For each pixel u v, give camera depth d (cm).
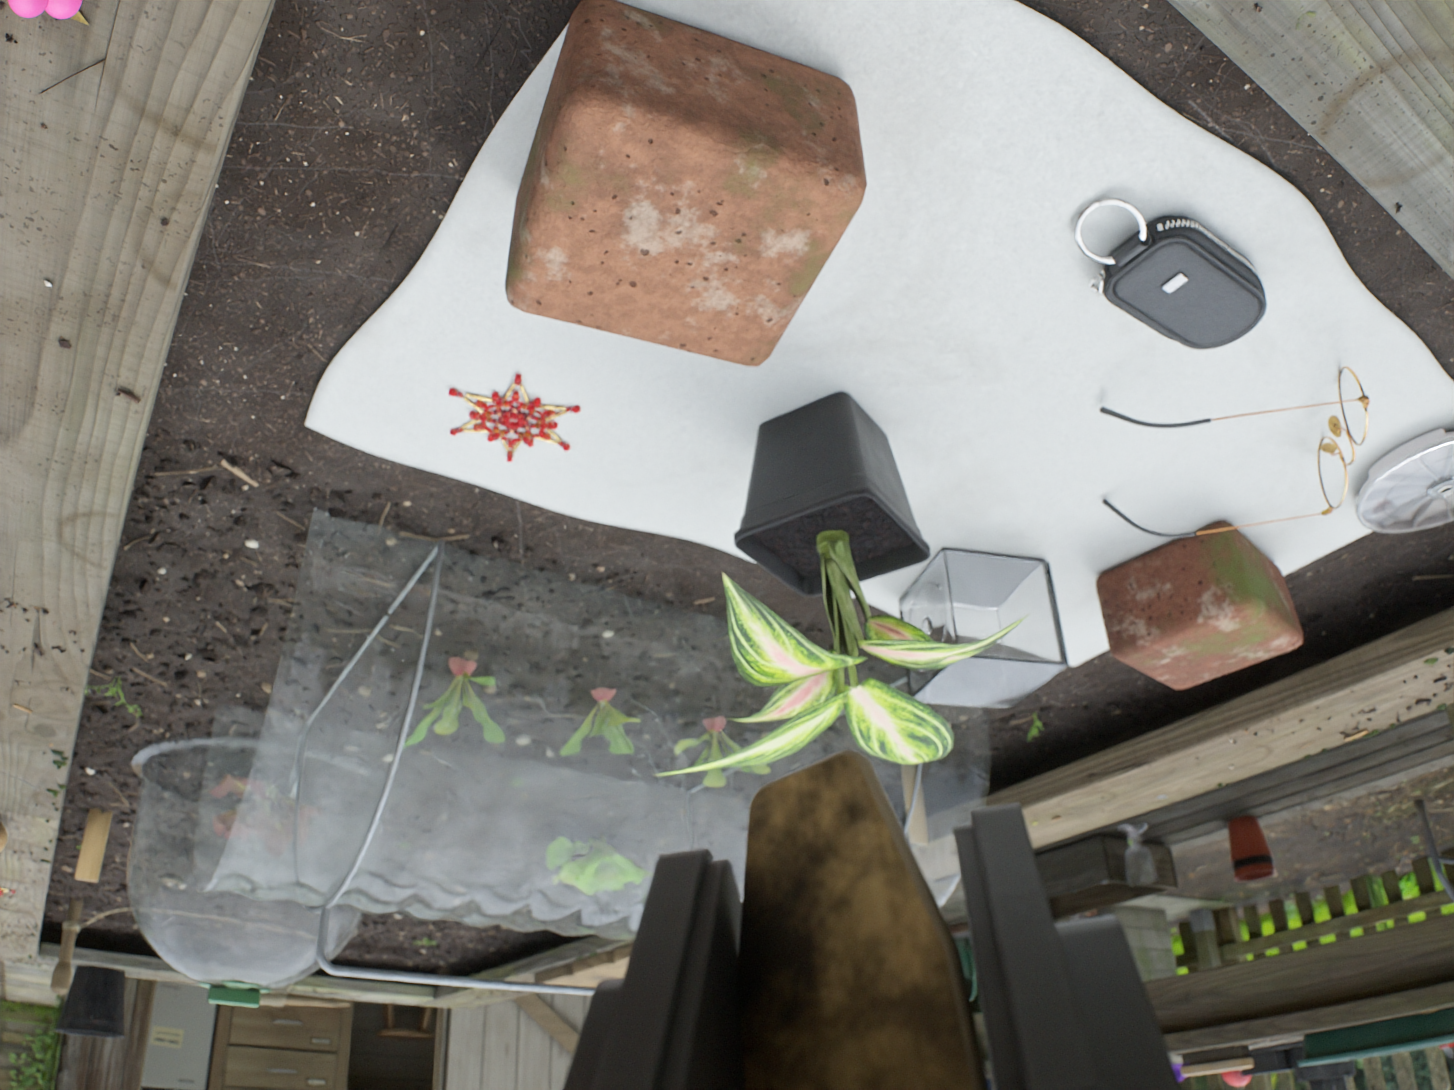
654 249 35.5
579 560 67.0
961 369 51.6
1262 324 48.9
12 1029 805.1
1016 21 34.9
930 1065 8.5
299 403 52.5
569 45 32.5
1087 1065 6.8
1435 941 162.6
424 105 37.6
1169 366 51.6
